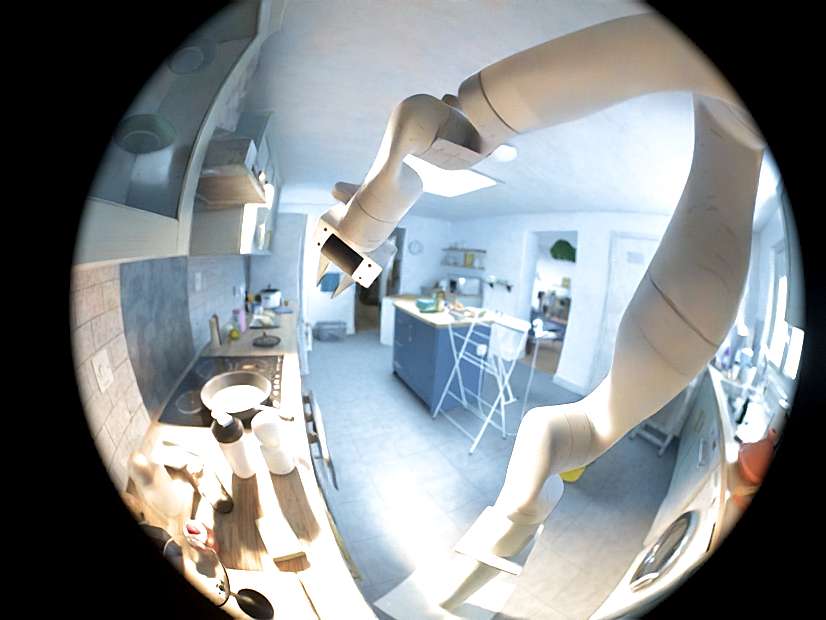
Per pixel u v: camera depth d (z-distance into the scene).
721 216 0.059
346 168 2.056
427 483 1.346
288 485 0.361
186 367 0.628
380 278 7.004
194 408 0.441
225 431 0.304
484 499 1.210
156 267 0.397
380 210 0.266
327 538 0.262
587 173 1.505
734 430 0.287
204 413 0.448
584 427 0.219
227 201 0.670
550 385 2.927
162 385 0.393
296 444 0.504
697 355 0.083
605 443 0.197
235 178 0.467
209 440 0.367
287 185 2.390
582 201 2.212
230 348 0.952
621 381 0.155
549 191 2.193
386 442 1.734
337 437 1.677
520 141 1.314
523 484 0.232
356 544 0.773
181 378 0.545
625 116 0.648
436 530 0.955
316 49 0.456
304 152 1.551
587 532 0.774
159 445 0.210
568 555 0.647
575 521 0.896
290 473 0.399
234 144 0.335
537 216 3.198
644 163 0.978
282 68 0.505
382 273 6.973
